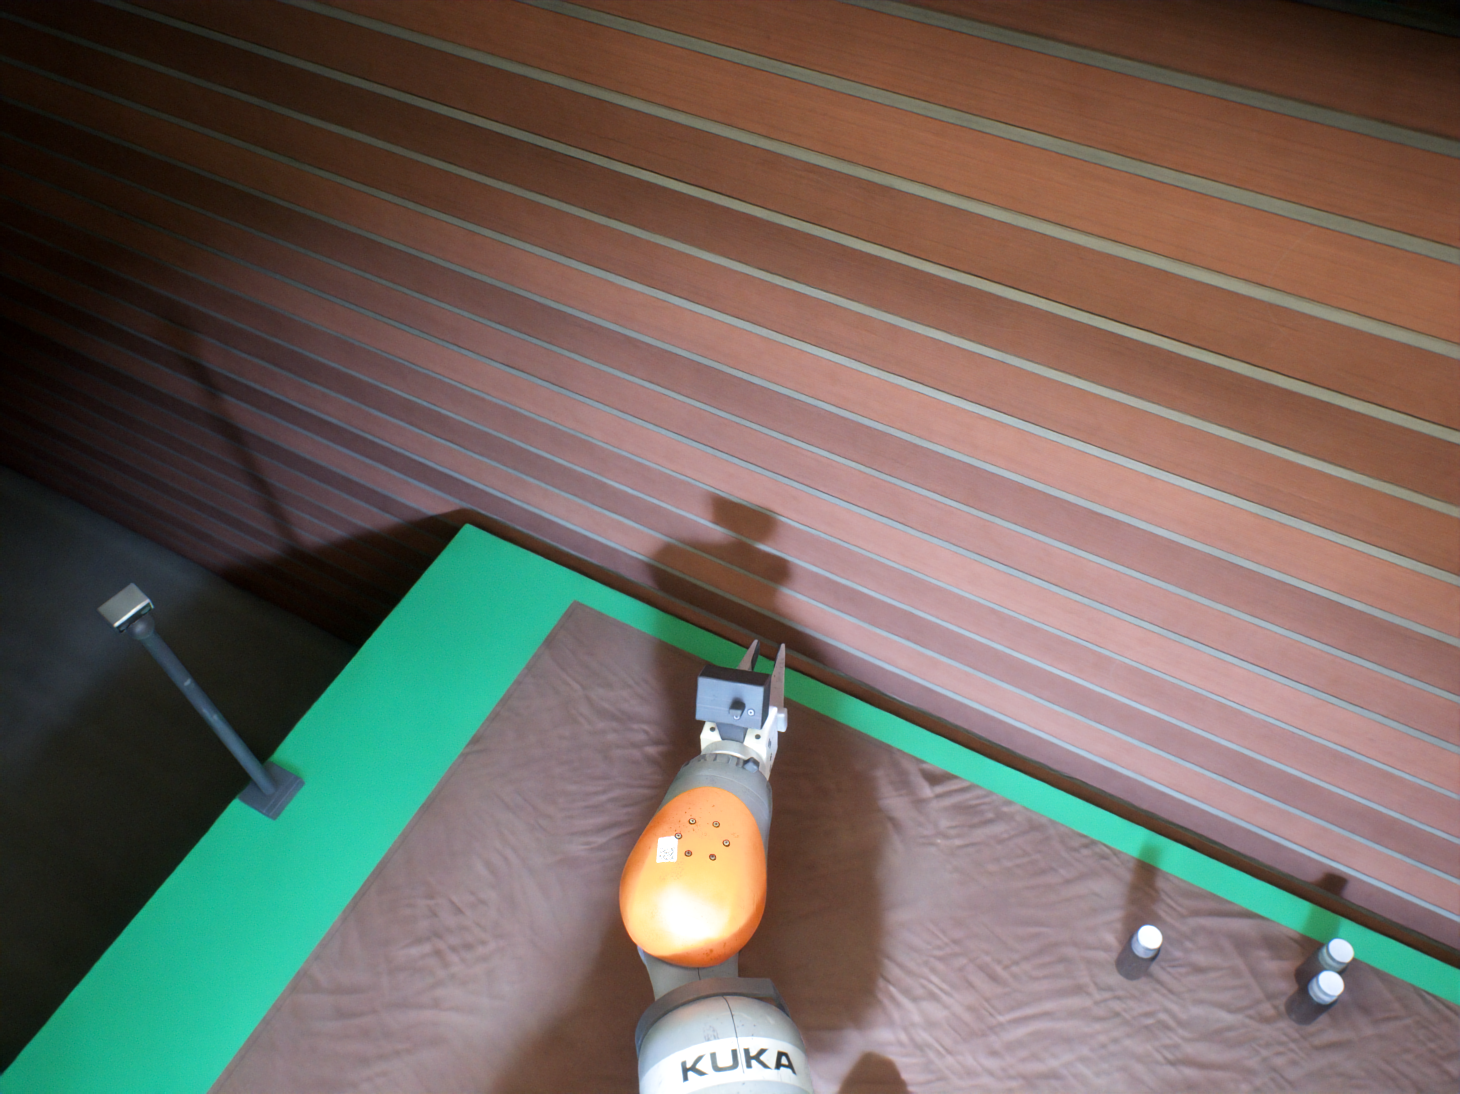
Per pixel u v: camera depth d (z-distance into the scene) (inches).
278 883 59.04
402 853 59.62
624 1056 53.49
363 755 62.97
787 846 58.92
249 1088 53.41
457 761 62.47
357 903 58.21
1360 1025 52.84
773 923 56.71
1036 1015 53.72
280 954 56.95
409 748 63.09
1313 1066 51.94
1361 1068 51.81
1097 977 54.57
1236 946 55.10
